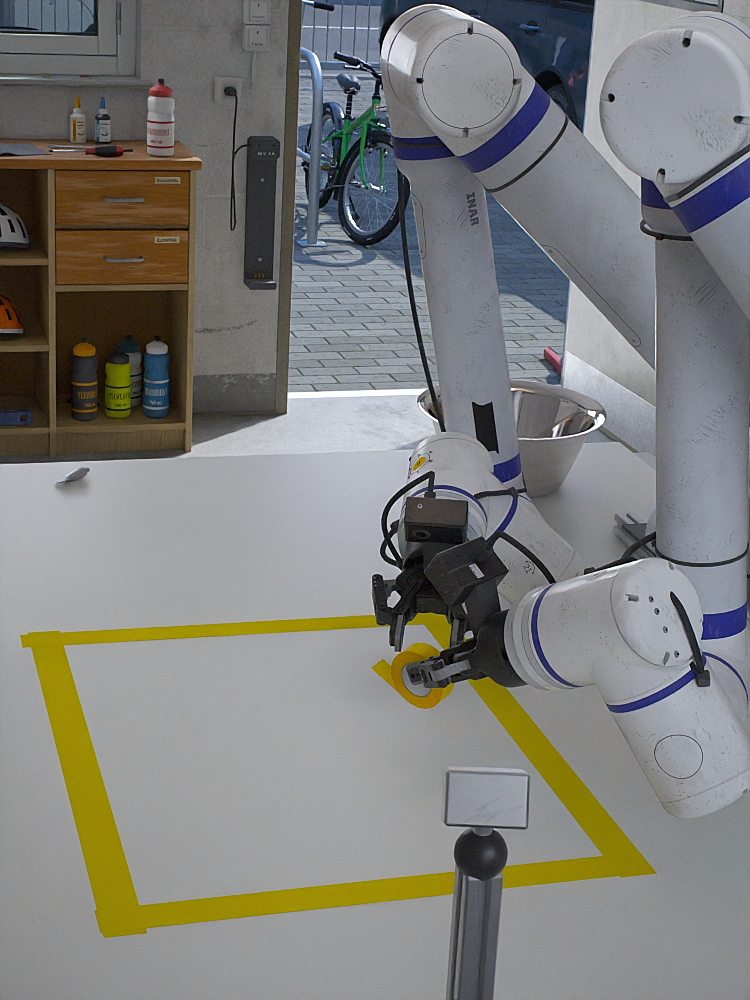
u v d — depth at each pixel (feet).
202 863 5.596
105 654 6.980
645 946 5.298
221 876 5.532
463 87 6.369
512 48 6.360
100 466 9.047
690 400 5.572
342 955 5.173
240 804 5.949
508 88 6.396
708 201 4.889
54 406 17.323
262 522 8.422
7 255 16.895
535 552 7.138
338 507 8.667
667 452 5.674
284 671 6.920
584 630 5.439
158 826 5.791
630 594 5.327
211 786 6.052
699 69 4.731
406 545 6.820
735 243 4.905
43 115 17.534
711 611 5.764
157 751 6.264
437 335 7.326
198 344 18.701
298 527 8.385
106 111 17.443
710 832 5.940
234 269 18.542
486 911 3.136
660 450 5.708
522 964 5.178
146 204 16.936
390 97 6.966
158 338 17.659
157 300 18.387
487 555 5.942
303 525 8.413
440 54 6.319
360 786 6.104
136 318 18.389
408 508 6.471
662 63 4.752
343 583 7.776
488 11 33.342
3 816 5.802
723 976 5.178
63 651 6.985
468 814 3.048
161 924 5.271
